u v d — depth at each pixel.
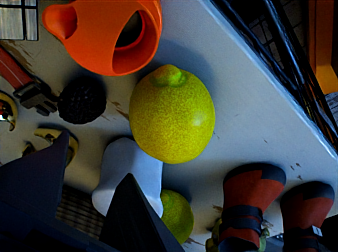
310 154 0.374
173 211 0.391
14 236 0.079
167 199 0.393
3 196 0.077
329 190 0.407
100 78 0.295
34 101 0.300
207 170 0.402
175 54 0.274
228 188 0.388
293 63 0.344
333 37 0.789
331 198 0.407
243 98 0.310
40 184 0.095
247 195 0.366
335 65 0.822
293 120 0.332
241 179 0.379
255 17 0.882
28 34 0.197
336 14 0.728
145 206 0.147
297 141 0.357
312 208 0.404
